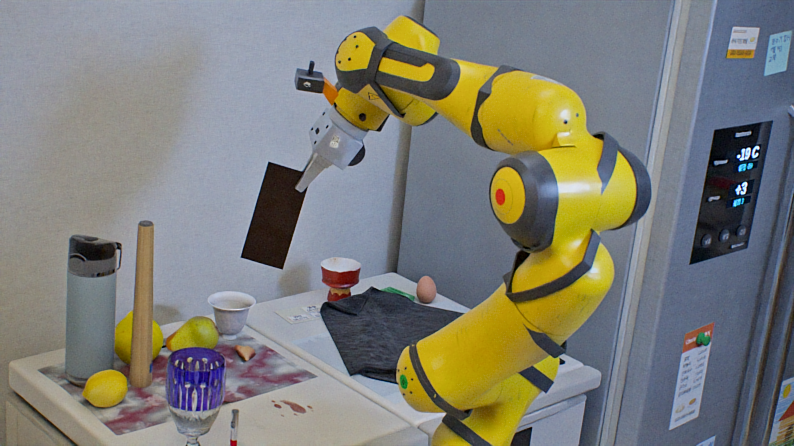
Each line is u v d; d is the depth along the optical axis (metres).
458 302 2.588
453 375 1.588
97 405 1.915
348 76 1.708
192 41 2.228
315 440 1.900
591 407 2.351
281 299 2.445
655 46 2.120
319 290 2.512
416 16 2.600
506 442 1.686
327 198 2.581
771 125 2.269
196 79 2.259
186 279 2.385
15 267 2.117
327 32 2.443
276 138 2.435
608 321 2.288
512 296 1.498
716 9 2.028
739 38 2.102
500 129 1.522
